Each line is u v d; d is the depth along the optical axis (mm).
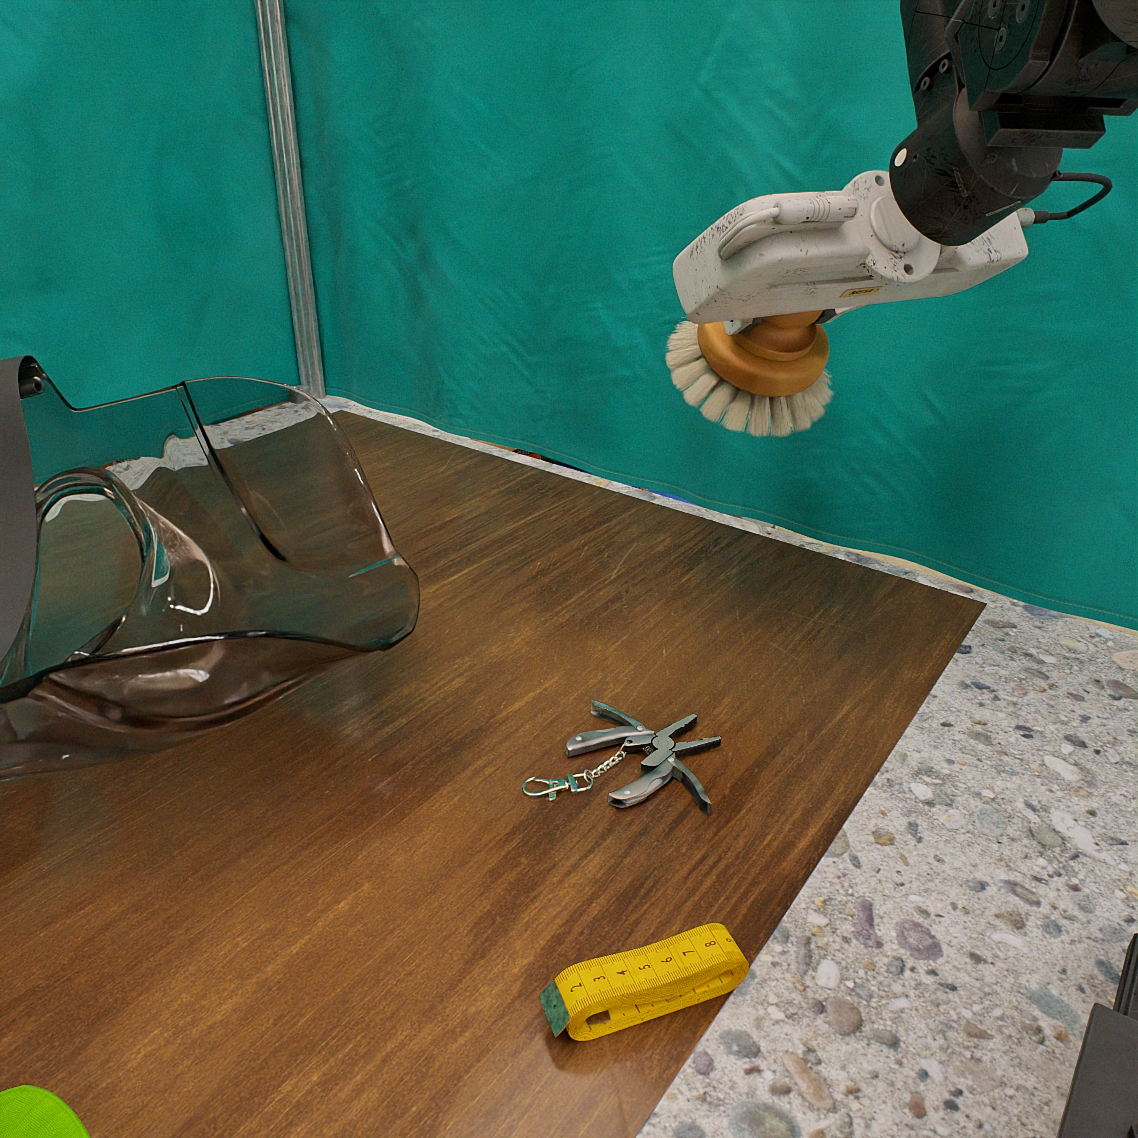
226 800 479
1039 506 640
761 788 492
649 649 609
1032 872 443
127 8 784
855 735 532
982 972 393
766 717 546
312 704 553
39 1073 345
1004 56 334
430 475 863
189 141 871
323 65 883
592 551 731
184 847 450
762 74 641
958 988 386
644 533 760
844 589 682
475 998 378
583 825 467
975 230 422
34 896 421
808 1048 362
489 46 769
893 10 576
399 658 597
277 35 885
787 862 446
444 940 404
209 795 482
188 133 868
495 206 830
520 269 842
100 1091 340
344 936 405
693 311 476
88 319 844
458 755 513
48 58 748
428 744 521
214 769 500
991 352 625
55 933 403
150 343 897
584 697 562
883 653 607
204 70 863
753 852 451
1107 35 302
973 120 385
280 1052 356
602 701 559
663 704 556
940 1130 333
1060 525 635
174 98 845
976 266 480
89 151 798
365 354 1007
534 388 888
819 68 619
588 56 713
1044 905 425
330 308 1022
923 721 547
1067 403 603
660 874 439
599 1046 360
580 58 718
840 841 461
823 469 730
